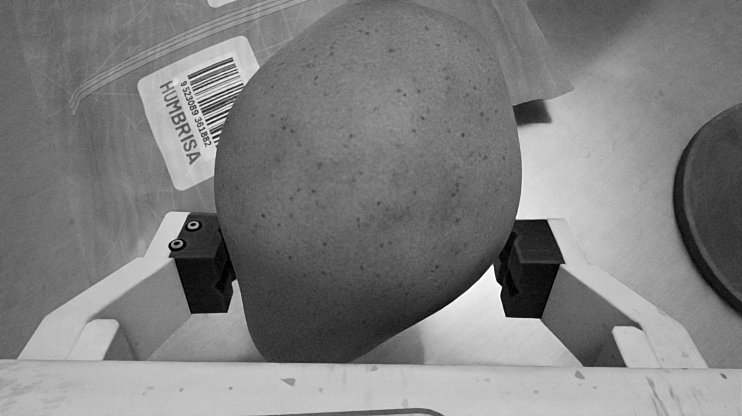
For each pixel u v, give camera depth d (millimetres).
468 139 86
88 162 202
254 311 102
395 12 90
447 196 84
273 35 198
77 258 209
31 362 74
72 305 91
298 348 103
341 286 88
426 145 82
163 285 103
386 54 85
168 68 196
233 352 200
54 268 207
